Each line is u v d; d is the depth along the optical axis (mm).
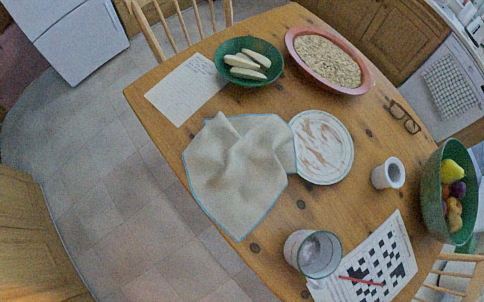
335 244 301
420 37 853
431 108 1066
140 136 1241
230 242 375
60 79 1411
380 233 369
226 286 984
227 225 383
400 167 360
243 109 459
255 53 461
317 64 456
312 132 438
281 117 455
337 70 454
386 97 486
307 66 453
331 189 406
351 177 414
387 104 479
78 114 1293
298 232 351
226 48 462
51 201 1088
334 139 434
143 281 974
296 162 402
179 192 1142
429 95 1029
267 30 545
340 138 430
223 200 398
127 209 1102
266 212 391
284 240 376
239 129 442
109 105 1312
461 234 268
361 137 444
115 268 987
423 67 956
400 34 991
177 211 1109
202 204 395
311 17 579
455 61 672
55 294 593
